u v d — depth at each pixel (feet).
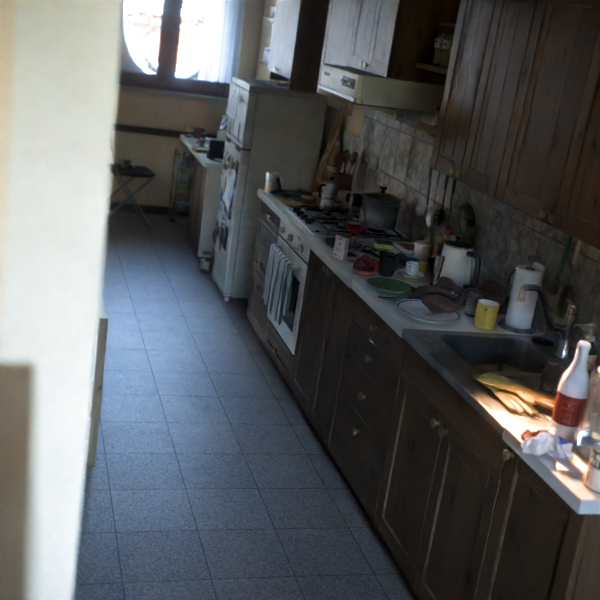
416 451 10.841
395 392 11.471
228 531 11.863
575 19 9.572
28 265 3.255
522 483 8.601
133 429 14.196
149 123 27.208
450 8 14.492
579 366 8.470
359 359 12.726
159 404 15.182
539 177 10.019
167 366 16.769
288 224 16.099
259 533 11.923
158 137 27.400
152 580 10.677
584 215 9.191
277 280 16.161
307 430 15.049
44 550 3.615
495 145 10.988
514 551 8.681
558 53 9.827
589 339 10.500
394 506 11.369
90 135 3.171
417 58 14.603
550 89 9.926
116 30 3.089
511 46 10.780
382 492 11.700
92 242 3.287
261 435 14.628
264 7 26.991
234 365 17.281
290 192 18.309
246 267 20.710
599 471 7.652
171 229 26.540
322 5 19.250
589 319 10.861
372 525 12.522
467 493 9.601
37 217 3.212
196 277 22.357
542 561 8.234
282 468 13.683
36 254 3.250
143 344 17.636
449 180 14.585
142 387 15.731
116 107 26.831
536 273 11.495
